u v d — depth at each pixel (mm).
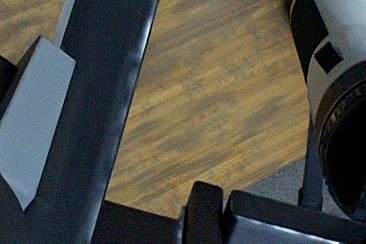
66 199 97
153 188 610
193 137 618
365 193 205
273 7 634
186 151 617
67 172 98
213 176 625
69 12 106
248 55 629
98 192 97
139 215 121
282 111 642
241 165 632
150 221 120
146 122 605
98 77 102
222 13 620
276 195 1685
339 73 238
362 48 245
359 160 216
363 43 249
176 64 611
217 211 172
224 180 628
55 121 80
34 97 81
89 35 103
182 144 615
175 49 610
